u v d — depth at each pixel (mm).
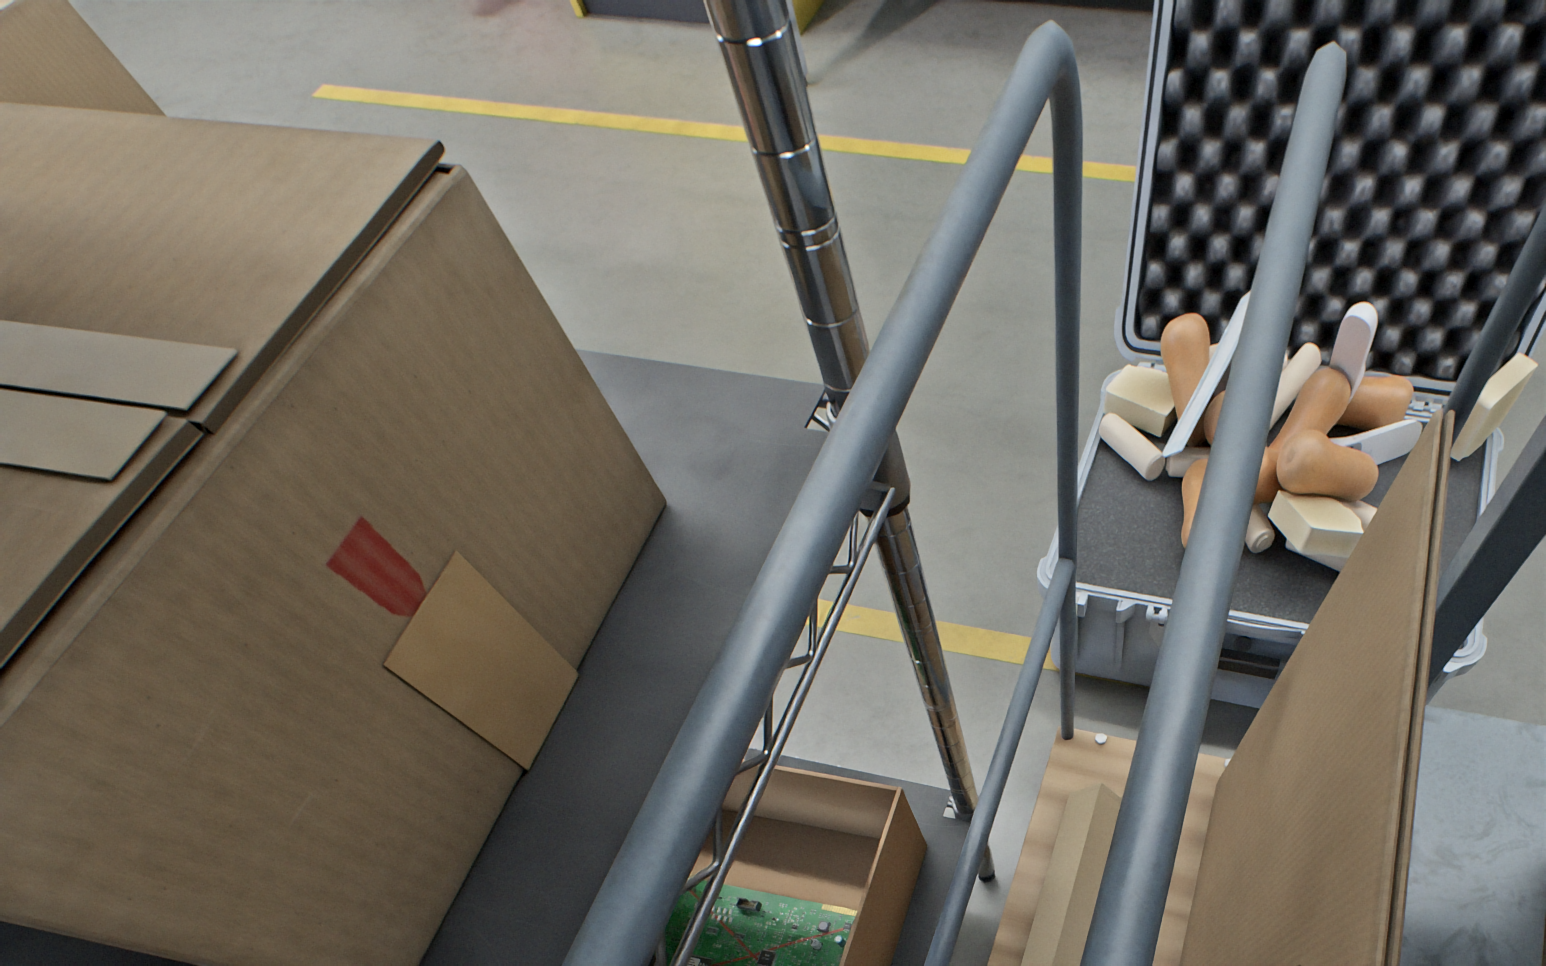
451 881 245
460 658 232
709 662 281
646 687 278
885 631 990
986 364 1171
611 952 170
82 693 153
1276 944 453
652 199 1362
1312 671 540
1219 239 810
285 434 178
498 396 228
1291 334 875
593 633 284
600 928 170
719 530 305
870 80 1481
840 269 273
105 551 156
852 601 1011
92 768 156
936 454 1105
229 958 188
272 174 197
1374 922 318
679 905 656
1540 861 660
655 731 271
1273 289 242
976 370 1167
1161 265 842
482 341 220
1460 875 658
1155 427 869
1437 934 640
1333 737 445
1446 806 682
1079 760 870
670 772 185
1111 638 869
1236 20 694
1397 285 804
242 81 1567
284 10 1673
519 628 250
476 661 237
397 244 193
